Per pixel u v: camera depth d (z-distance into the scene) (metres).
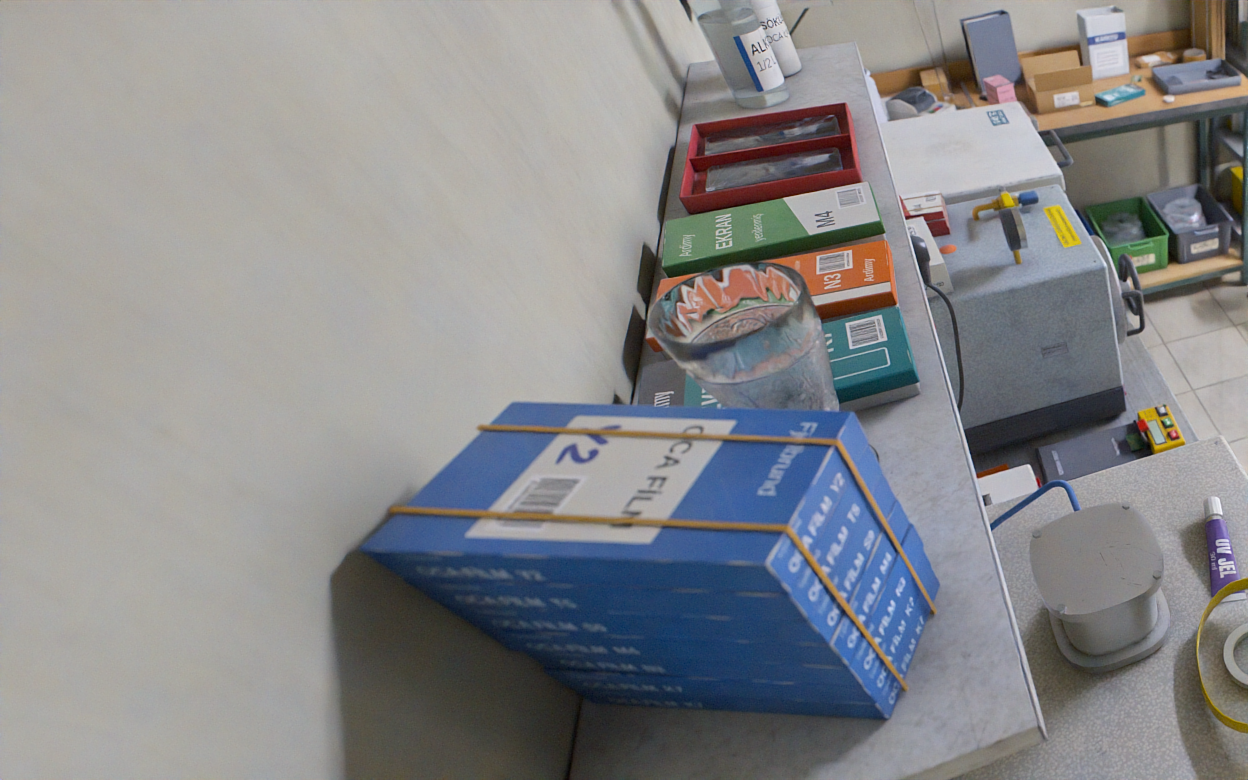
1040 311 1.276
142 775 0.223
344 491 0.320
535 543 0.305
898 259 0.740
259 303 0.309
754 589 0.313
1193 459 0.938
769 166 0.852
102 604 0.227
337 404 0.330
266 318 0.310
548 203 0.572
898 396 0.594
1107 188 3.364
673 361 0.586
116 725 0.221
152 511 0.247
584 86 0.711
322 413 0.322
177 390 0.267
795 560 0.316
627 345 0.626
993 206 1.357
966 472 0.542
